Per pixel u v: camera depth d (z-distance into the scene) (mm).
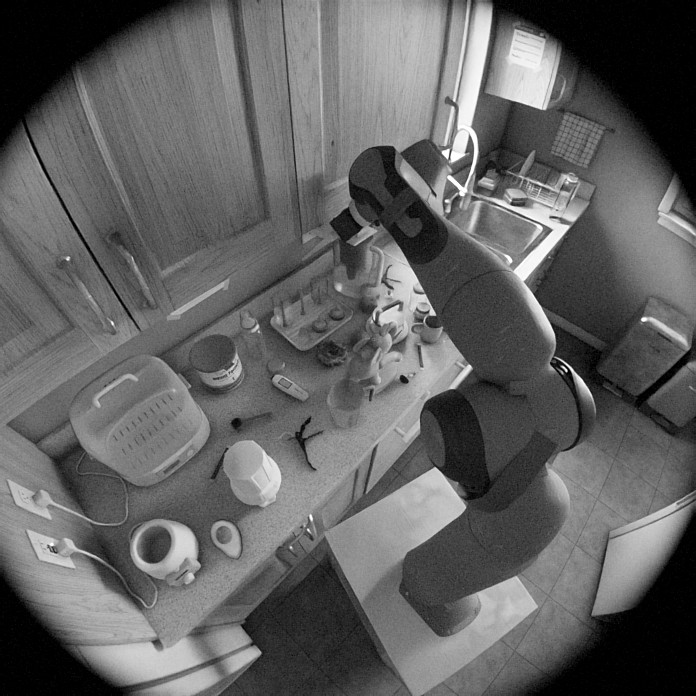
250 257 660
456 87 1498
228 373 1006
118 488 884
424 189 535
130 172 422
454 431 358
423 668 713
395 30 572
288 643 1356
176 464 884
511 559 398
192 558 745
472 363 387
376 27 541
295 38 458
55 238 393
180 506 858
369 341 927
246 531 822
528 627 1348
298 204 675
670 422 1872
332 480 896
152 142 416
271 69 466
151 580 745
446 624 725
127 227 457
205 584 748
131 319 567
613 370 1976
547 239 1550
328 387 1071
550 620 1354
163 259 535
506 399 369
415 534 904
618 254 1851
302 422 1000
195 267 581
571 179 1474
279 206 640
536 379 369
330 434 975
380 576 843
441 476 998
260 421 1004
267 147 546
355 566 859
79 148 355
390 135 748
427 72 705
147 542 735
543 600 1411
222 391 1055
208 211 539
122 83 346
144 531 713
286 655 1327
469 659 718
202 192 512
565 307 2310
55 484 802
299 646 1349
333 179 712
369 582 835
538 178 1924
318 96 553
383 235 1557
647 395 1962
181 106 413
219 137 478
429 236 410
